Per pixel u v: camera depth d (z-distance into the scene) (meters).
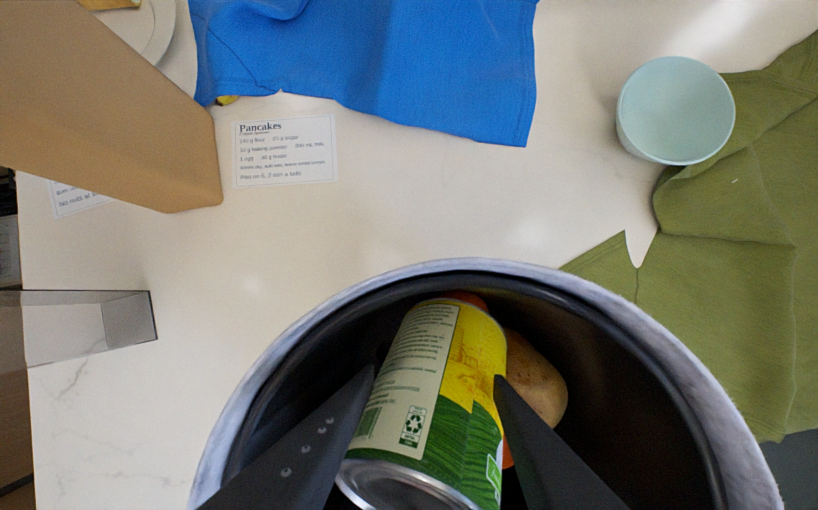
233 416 0.115
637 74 0.345
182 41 0.424
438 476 0.106
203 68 0.407
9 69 0.193
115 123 0.261
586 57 0.409
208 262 0.396
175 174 0.320
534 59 0.404
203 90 0.406
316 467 0.080
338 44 0.410
